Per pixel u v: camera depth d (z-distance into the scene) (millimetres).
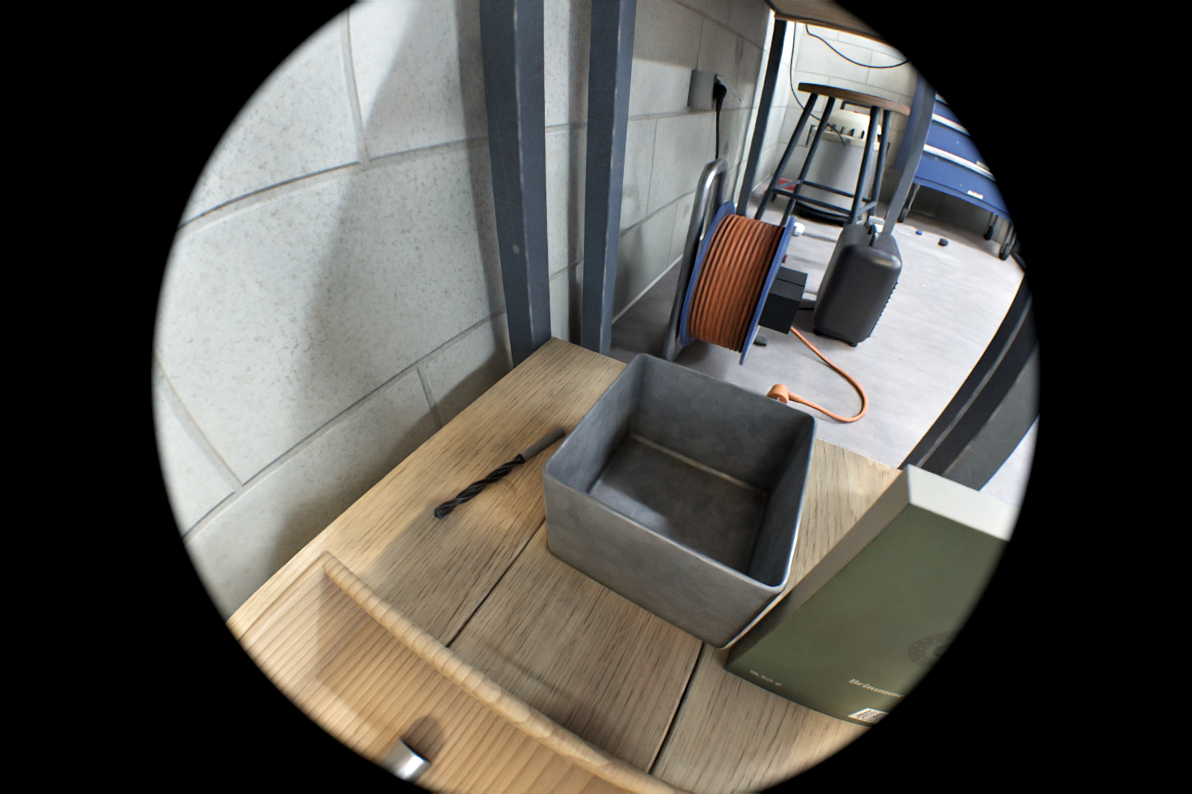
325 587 190
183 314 204
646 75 601
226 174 198
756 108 1385
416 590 253
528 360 457
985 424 253
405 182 319
